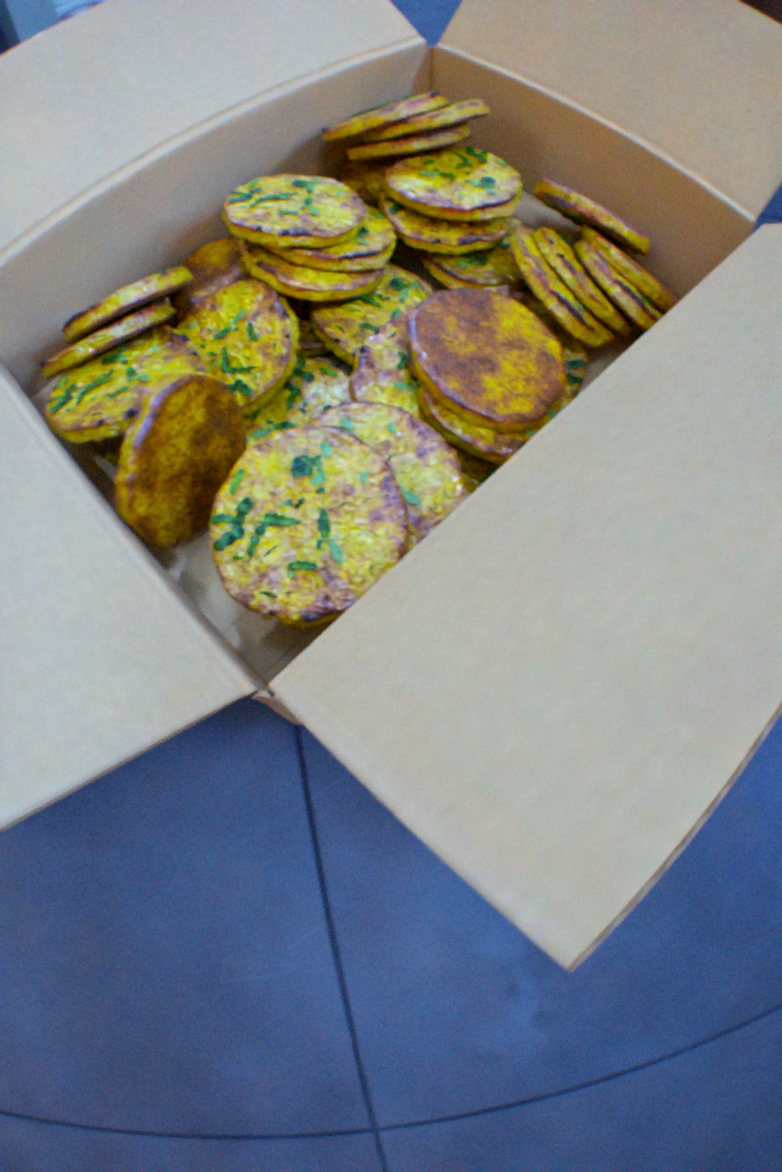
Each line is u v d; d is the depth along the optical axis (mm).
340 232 318
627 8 265
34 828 303
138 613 210
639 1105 253
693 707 116
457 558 206
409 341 299
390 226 352
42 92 260
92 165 287
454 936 290
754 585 128
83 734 164
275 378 330
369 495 269
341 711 180
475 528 215
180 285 328
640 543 162
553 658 150
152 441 270
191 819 307
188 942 287
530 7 301
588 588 161
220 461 319
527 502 207
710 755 106
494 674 158
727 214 309
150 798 310
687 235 349
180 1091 259
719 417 181
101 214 307
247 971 283
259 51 307
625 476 187
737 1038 262
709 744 108
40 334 343
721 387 192
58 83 263
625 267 332
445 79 381
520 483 221
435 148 344
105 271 345
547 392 310
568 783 121
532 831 118
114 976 280
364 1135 253
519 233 336
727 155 286
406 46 344
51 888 293
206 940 288
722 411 182
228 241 386
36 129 266
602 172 360
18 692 160
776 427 161
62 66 260
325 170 411
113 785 311
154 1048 267
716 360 207
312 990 281
